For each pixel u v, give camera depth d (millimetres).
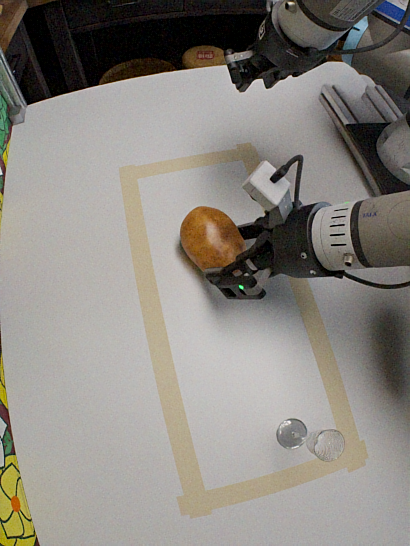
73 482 354
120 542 326
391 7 307
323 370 418
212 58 1264
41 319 434
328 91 571
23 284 452
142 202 507
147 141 556
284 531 337
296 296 456
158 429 387
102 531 331
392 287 314
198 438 384
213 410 398
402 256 238
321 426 391
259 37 292
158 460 372
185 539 332
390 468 365
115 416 391
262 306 450
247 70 378
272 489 359
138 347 425
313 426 391
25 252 472
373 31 350
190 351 425
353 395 406
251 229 438
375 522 336
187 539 332
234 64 325
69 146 552
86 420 387
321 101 606
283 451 379
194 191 517
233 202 511
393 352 427
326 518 342
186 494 356
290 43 263
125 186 518
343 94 571
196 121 577
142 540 329
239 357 424
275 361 423
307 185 528
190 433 386
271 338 434
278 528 339
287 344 431
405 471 362
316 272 310
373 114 607
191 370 416
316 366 420
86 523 333
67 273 461
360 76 664
